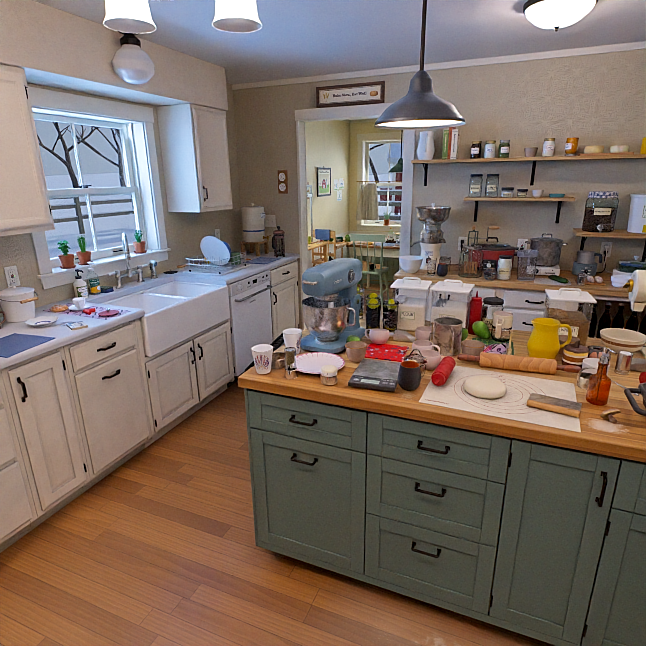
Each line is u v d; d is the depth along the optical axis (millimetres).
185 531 2206
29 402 2051
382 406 1534
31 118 2237
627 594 1414
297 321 4567
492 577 1579
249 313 3694
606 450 1293
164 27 2583
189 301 2963
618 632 1463
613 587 1419
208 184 3530
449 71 3486
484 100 3452
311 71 3717
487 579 1589
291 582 1921
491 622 1636
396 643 1664
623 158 3102
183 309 2917
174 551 2089
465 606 1659
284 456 1795
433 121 1792
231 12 1207
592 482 1355
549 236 3548
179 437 3008
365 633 1702
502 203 3609
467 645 1654
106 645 1672
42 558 2061
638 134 3153
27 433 2059
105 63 2559
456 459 1507
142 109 3230
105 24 1250
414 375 1575
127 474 2638
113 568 2002
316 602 1829
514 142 3455
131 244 3458
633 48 3018
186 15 2397
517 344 2034
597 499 1353
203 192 3473
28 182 2244
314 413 1670
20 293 2364
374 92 3728
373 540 1736
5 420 1959
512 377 1701
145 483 2558
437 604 1707
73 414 2287
